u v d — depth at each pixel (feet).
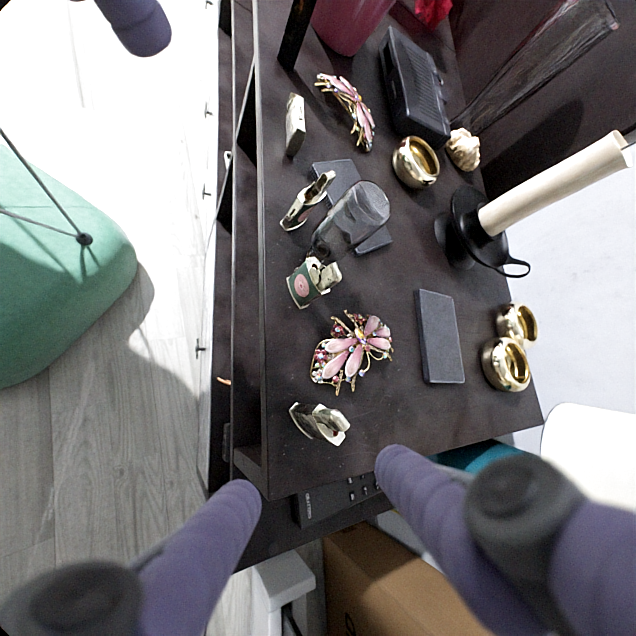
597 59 1.491
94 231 1.925
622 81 1.403
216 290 1.930
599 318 1.459
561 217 1.622
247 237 1.343
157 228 2.695
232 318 1.231
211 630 2.183
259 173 0.946
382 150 1.301
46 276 1.743
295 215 0.836
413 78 1.400
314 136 1.091
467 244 1.299
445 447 1.028
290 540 1.105
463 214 1.334
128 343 2.348
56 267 1.777
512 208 1.144
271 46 1.091
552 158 1.612
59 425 2.033
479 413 1.177
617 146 0.901
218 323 1.881
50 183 1.877
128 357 2.324
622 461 0.818
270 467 0.704
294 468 0.733
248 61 1.629
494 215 1.200
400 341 1.048
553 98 1.638
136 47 0.230
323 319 0.898
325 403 0.827
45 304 1.732
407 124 1.342
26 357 1.755
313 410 0.647
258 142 0.983
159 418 2.326
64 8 2.796
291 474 0.726
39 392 2.026
